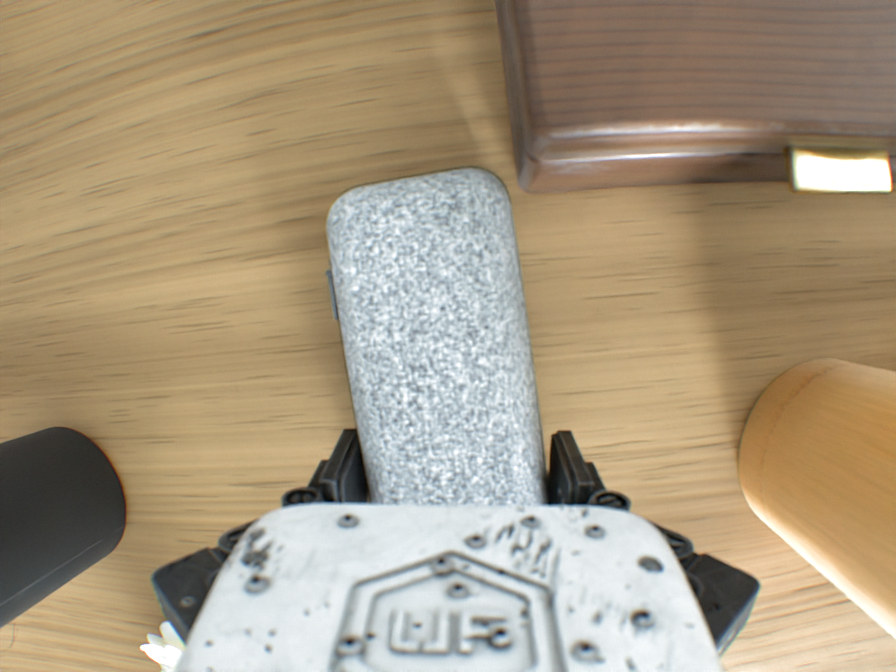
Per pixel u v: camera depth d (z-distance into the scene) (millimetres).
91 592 234
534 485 165
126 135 207
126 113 206
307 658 75
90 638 238
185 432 218
